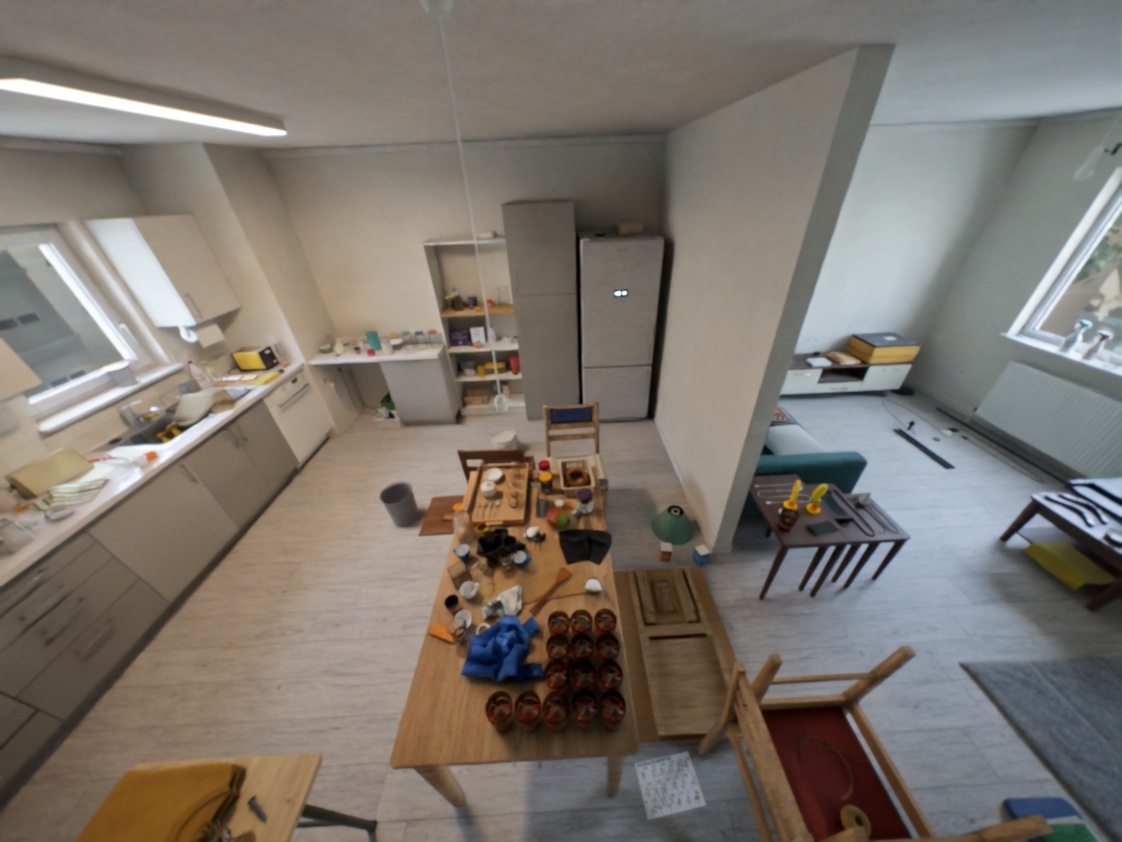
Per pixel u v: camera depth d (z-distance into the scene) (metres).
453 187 3.324
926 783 1.587
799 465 2.459
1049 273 3.221
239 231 2.894
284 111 1.743
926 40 1.144
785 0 0.845
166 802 1.032
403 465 3.555
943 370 4.141
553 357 3.648
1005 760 1.640
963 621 2.149
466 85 1.432
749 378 1.960
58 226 2.367
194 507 2.456
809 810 1.190
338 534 2.862
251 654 2.132
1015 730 1.723
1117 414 2.769
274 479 3.141
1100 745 1.668
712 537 2.580
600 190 3.380
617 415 3.945
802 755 1.305
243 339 3.378
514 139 3.111
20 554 1.687
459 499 3.114
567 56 1.155
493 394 4.503
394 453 3.723
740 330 2.032
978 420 3.805
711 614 2.230
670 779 1.625
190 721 1.869
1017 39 1.169
